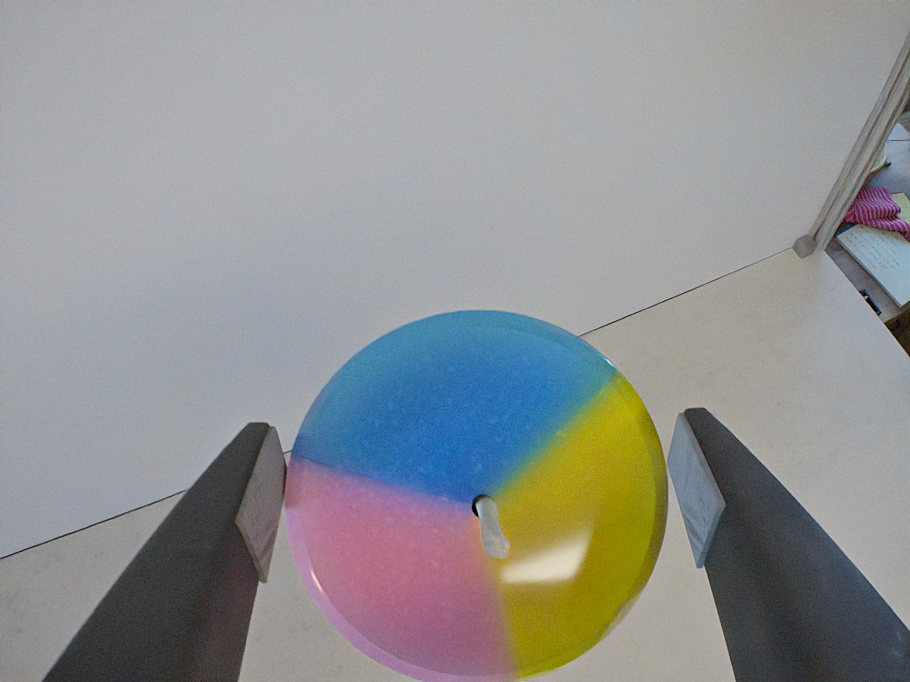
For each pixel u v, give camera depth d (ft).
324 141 1.073
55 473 1.486
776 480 0.303
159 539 0.282
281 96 0.967
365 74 0.999
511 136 1.245
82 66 0.779
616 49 1.163
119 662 0.222
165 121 0.910
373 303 1.493
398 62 1.006
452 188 1.297
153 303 1.196
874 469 1.771
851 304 2.102
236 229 1.144
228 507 0.303
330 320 1.476
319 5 0.870
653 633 1.571
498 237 1.488
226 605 0.276
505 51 1.072
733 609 0.278
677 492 0.361
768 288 2.149
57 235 0.974
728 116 1.466
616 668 1.528
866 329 2.044
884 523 1.677
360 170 1.159
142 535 1.751
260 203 1.121
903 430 1.833
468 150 1.230
